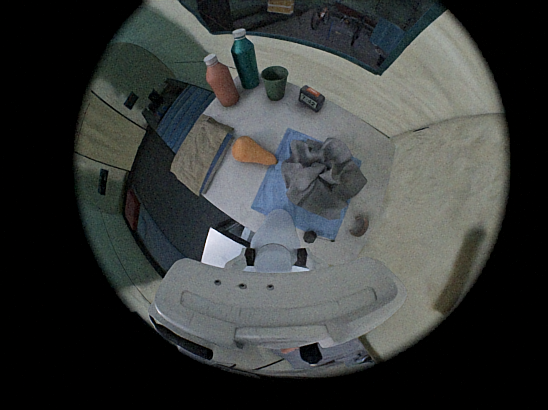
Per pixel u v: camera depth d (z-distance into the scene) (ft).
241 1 0.442
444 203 0.494
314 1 0.397
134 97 1.975
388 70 0.762
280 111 1.248
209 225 3.405
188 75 3.144
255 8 0.554
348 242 0.995
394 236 0.924
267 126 1.200
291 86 1.341
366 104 1.506
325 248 0.975
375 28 0.430
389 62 0.664
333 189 1.000
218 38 1.167
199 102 2.706
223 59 1.871
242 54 0.812
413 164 1.117
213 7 0.458
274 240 0.428
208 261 1.018
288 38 0.939
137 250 1.810
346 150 1.076
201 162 1.000
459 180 0.393
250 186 1.064
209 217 3.472
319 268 0.304
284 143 1.168
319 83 1.612
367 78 1.052
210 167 1.002
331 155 1.138
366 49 0.694
